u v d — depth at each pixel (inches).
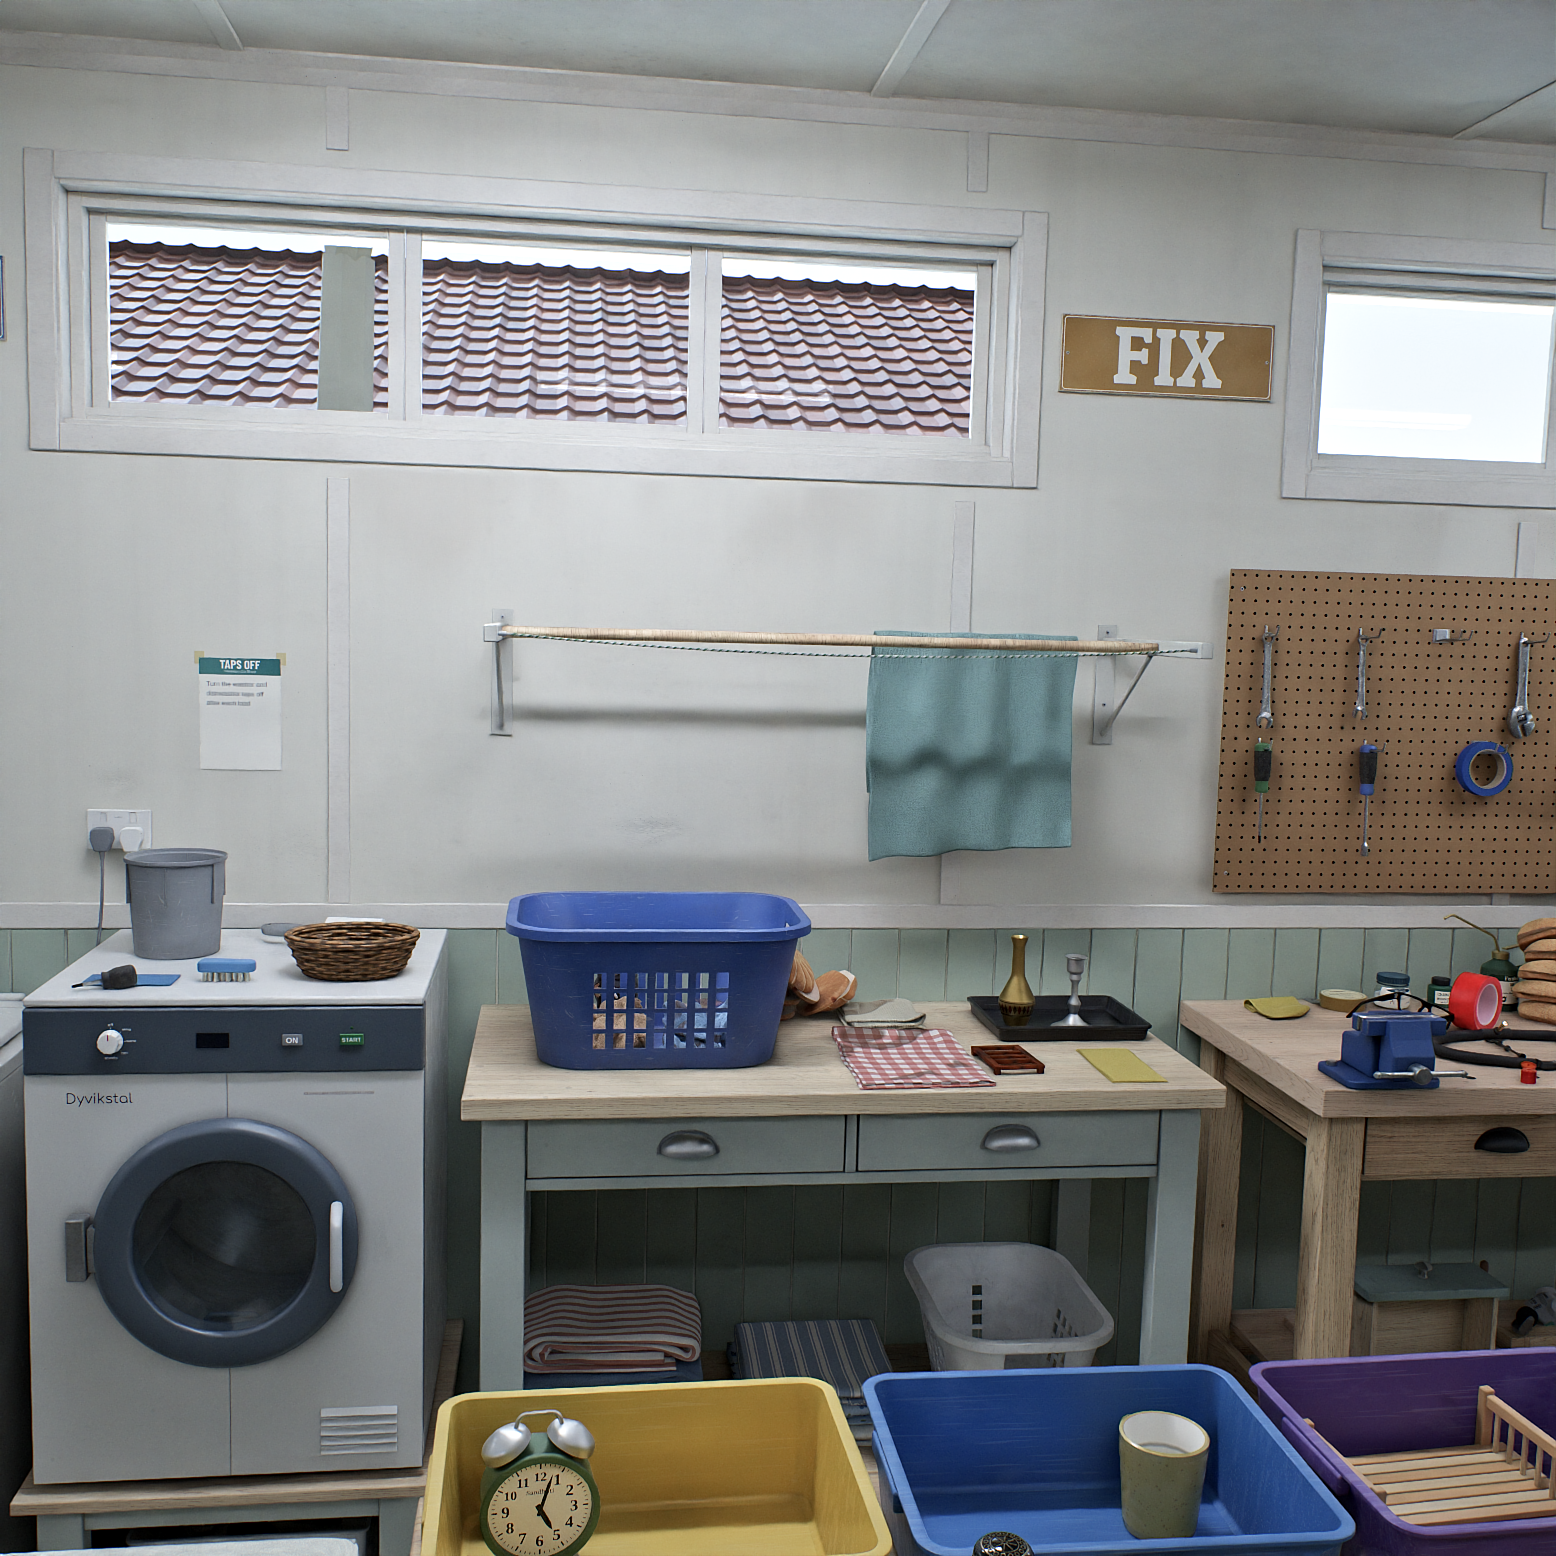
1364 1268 116.30
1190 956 126.63
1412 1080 101.09
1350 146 120.69
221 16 102.13
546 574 116.73
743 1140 100.33
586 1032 102.06
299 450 113.18
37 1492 96.55
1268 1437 53.36
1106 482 121.65
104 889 114.93
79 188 110.49
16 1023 104.88
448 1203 120.71
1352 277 124.31
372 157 111.96
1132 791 124.64
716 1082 100.95
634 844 119.79
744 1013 103.15
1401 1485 55.66
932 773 115.69
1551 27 98.77
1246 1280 130.39
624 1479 55.03
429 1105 101.27
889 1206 125.68
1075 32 101.72
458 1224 120.99
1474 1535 47.78
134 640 113.34
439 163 112.60
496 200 113.13
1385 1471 56.57
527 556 116.40
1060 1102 101.51
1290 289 121.95
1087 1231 125.77
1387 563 125.43
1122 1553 46.41
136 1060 94.03
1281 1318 126.95
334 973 98.98
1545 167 123.22
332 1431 98.13
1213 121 117.99
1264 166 120.63
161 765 114.53
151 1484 97.75
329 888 116.86
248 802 115.63
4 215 109.16
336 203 112.71
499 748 117.65
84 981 97.00
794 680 120.07
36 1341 95.19
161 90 109.63
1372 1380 58.77
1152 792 124.87
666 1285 115.87
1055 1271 120.80
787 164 115.85
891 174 116.94
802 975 115.34
